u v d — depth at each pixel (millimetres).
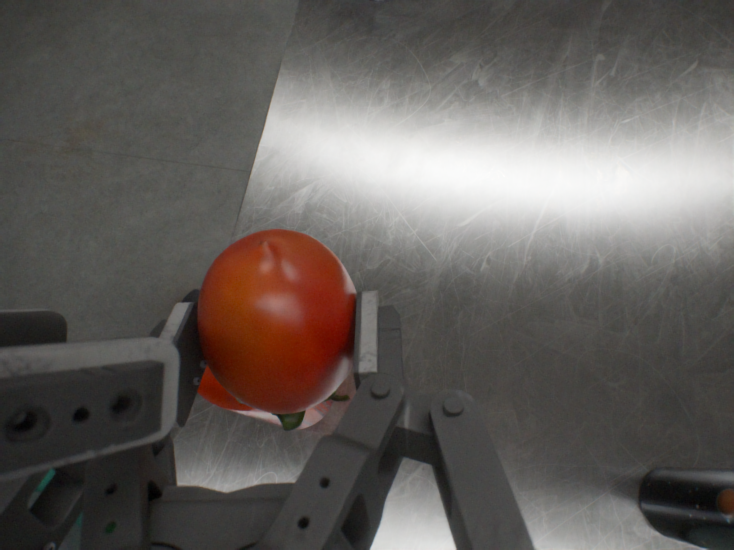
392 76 590
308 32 619
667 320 476
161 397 101
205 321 150
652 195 522
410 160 549
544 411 452
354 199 536
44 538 126
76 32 1846
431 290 496
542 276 496
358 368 136
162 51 1797
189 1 1876
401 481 437
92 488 110
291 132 569
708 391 452
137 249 1529
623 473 432
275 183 547
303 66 601
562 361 467
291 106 582
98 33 1840
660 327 474
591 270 496
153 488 122
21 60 1811
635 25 600
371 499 118
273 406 159
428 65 593
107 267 1512
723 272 490
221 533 105
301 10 632
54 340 145
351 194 538
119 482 110
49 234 1560
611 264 497
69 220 1574
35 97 1750
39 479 123
